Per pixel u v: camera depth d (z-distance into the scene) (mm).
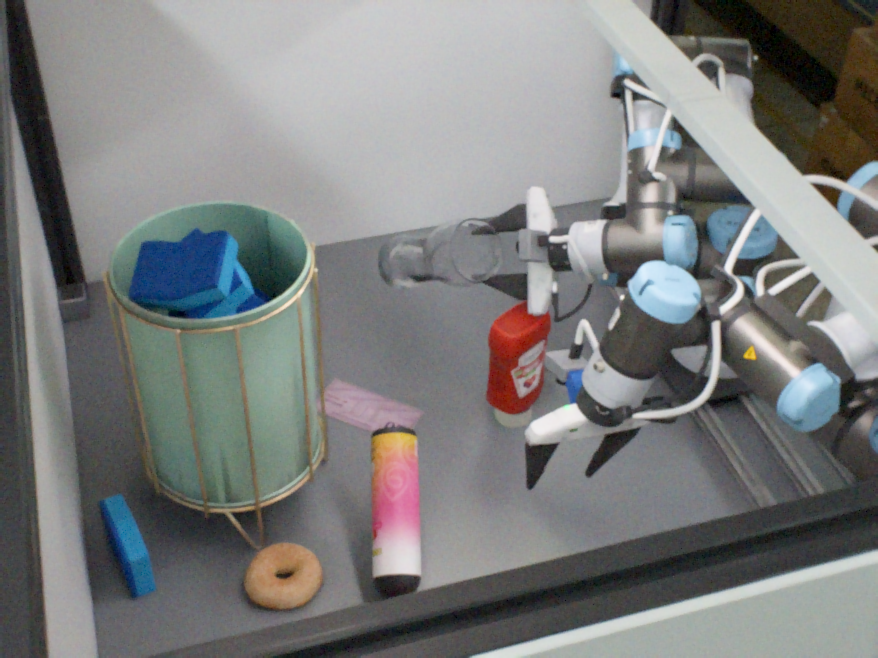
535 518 1407
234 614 1291
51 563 980
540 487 1445
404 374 1594
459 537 1382
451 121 1742
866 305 669
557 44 1714
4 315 667
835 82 3626
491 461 1476
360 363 1609
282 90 1625
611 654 527
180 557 1349
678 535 557
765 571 542
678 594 531
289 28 1570
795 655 583
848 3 3414
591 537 1387
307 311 1241
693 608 526
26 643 503
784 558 548
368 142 1721
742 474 1442
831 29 3528
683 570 553
